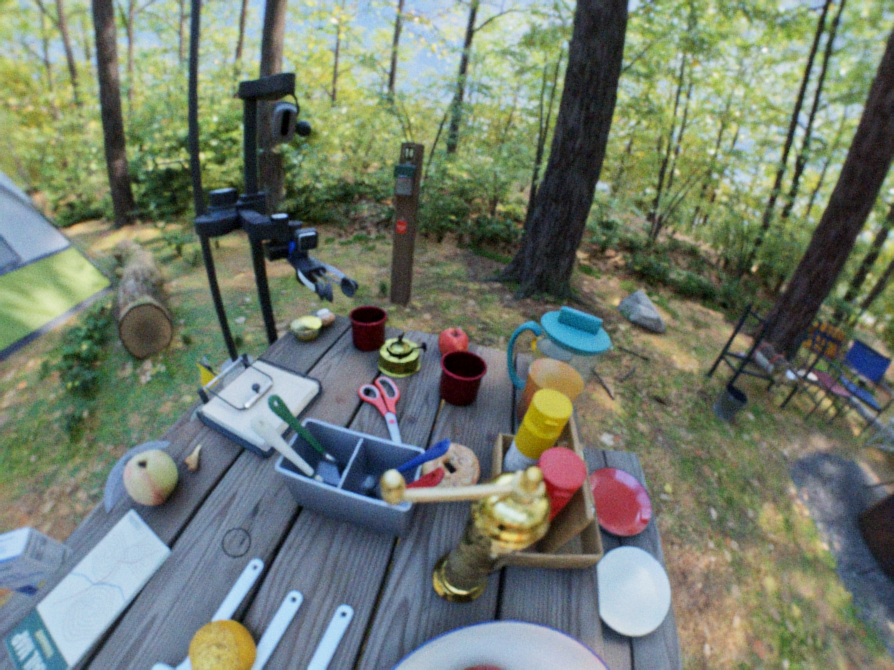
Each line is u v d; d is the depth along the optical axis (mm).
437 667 194
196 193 985
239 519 305
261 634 193
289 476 296
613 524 638
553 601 275
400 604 263
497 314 2562
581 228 2705
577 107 2093
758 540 848
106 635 120
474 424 534
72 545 294
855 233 1736
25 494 488
